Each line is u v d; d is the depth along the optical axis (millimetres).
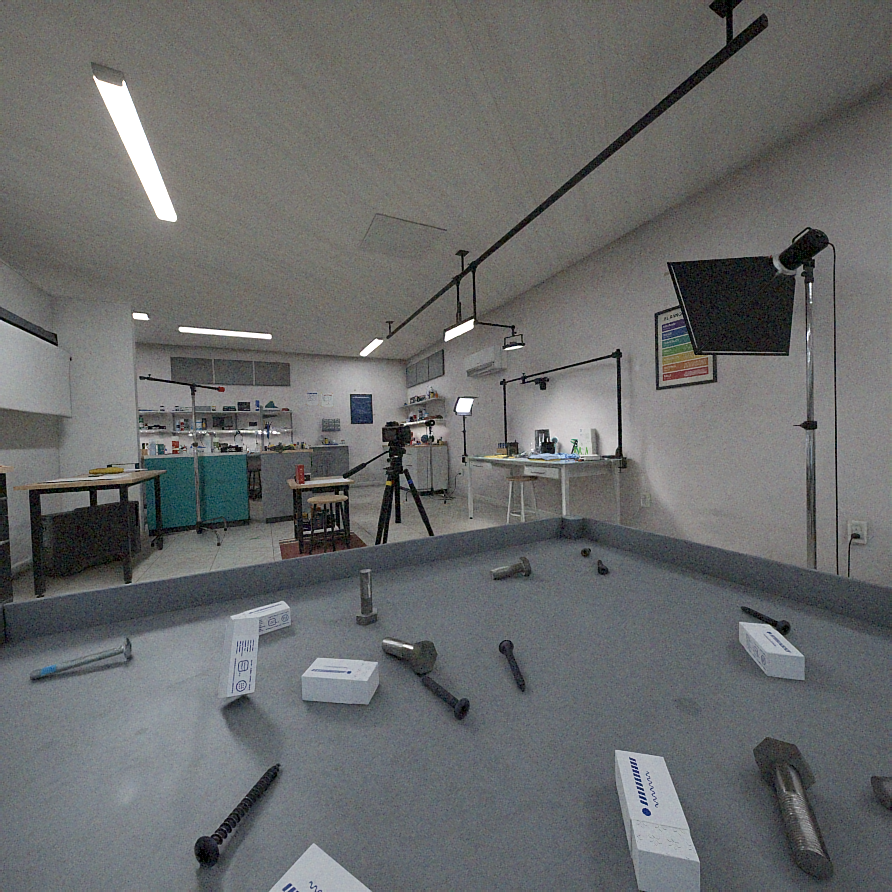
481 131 2149
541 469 3320
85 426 3771
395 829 149
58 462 3664
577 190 2698
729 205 2578
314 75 1789
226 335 6038
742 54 1752
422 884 130
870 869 131
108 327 3845
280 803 161
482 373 5331
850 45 1726
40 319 3463
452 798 161
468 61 1745
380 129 2113
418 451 6373
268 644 288
